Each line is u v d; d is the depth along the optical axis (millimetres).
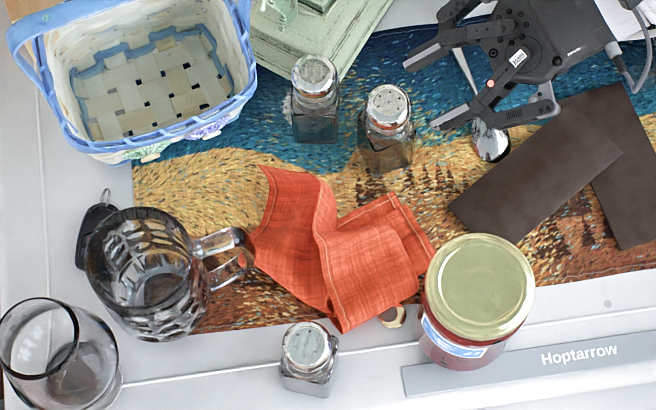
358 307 978
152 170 1056
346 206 1038
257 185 1047
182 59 1091
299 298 1000
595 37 878
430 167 1049
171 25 1068
